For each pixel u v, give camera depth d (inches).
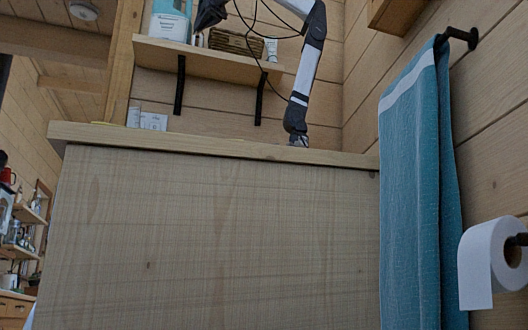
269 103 67.90
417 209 37.84
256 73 63.51
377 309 44.45
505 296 31.77
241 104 65.49
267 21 70.96
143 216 35.32
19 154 186.89
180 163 37.71
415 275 37.22
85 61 106.32
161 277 35.02
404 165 40.86
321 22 59.03
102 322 32.37
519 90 32.64
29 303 142.06
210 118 62.59
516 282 26.70
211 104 63.12
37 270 222.29
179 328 34.88
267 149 41.69
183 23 58.82
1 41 96.69
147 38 54.68
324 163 44.56
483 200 35.37
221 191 38.98
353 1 74.85
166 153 37.30
